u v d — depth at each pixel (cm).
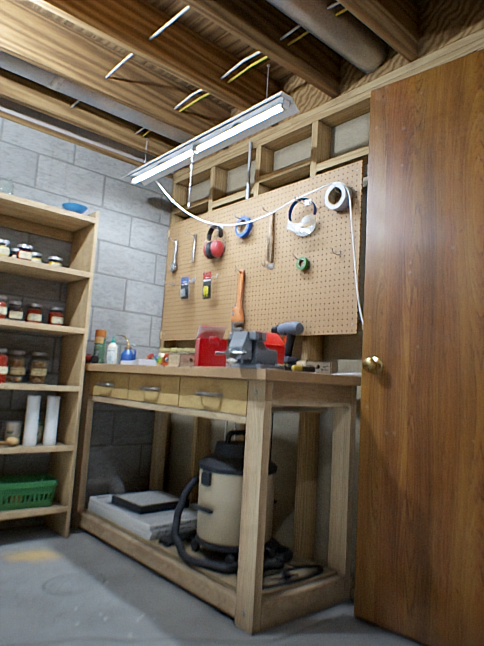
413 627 172.2
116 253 316.9
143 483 321.4
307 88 260.0
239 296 269.7
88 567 220.9
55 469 275.9
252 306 265.8
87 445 281.2
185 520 242.8
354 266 214.3
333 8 200.4
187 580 198.7
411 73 214.2
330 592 197.2
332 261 229.2
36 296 283.5
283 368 181.2
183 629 171.4
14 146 279.6
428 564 171.5
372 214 202.9
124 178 323.2
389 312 192.7
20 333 277.0
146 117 286.7
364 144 241.7
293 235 249.7
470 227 176.2
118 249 318.0
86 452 280.6
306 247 242.2
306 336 240.0
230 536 204.6
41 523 279.0
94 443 301.5
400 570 177.6
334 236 230.1
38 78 251.3
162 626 172.6
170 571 207.5
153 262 334.3
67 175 298.6
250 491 178.8
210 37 243.0
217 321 286.2
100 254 309.8
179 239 325.8
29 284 281.3
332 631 176.3
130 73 262.3
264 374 172.1
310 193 244.6
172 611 184.1
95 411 303.0
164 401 225.8
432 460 174.9
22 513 244.2
